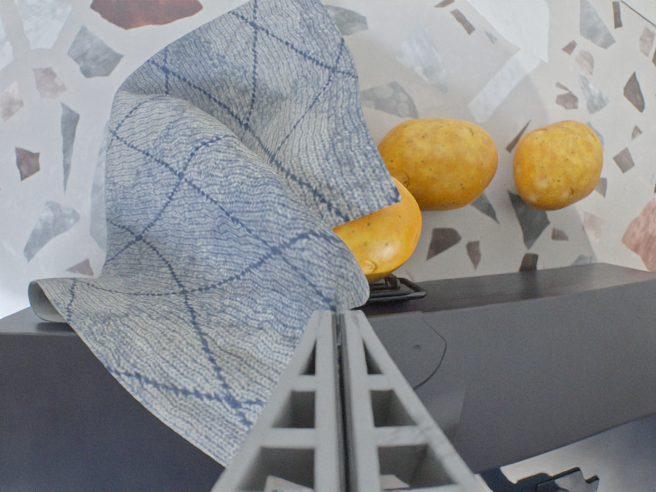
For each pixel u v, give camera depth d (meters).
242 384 0.109
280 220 0.105
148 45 0.183
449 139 0.163
